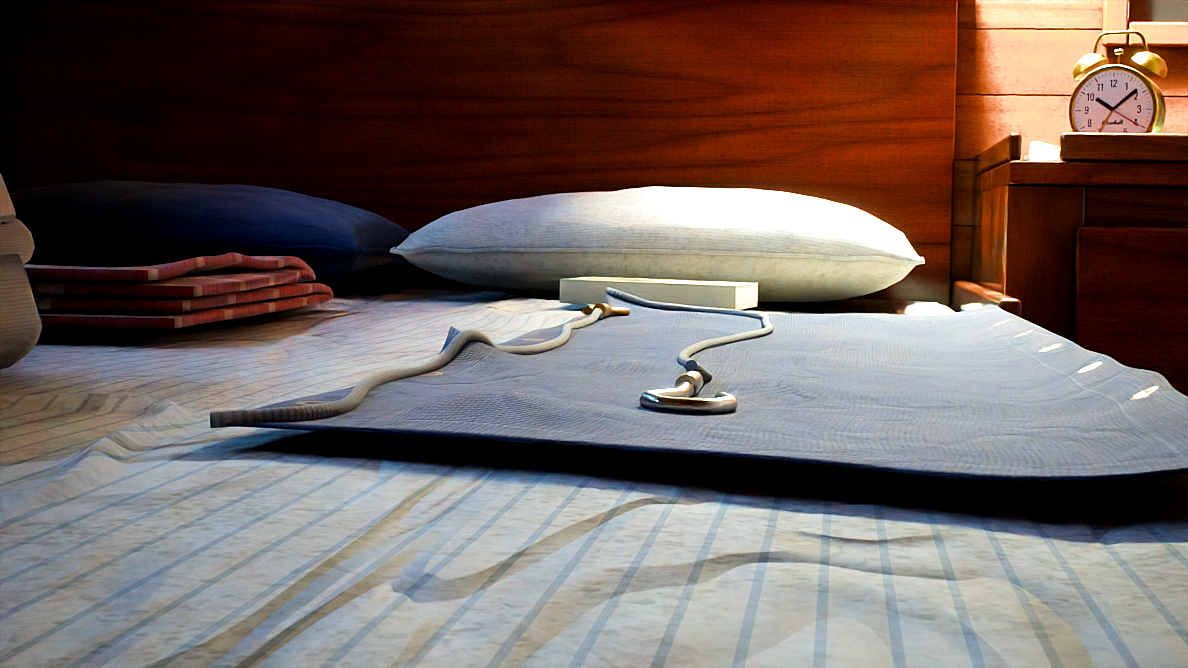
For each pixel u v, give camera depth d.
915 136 2.173
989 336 1.218
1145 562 0.447
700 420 0.654
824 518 0.507
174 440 0.622
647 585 0.404
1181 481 0.575
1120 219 1.703
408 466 0.576
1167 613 0.388
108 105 2.353
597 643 0.348
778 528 0.486
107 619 0.359
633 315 1.385
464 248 1.841
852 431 0.640
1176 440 0.576
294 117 2.309
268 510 0.488
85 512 0.476
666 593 0.395
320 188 2.308
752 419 0.667
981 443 0.611
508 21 2.253
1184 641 0.361
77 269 1.107
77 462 0.547
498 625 0.361
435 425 0.598
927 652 0.345
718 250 1.790
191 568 0.409
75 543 0.434
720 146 2.215
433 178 2.281
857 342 1.125
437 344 1.180
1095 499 0.554
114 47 2.347
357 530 0.464
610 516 0.494
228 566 0.413
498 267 1.843
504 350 0.886
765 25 2.197
